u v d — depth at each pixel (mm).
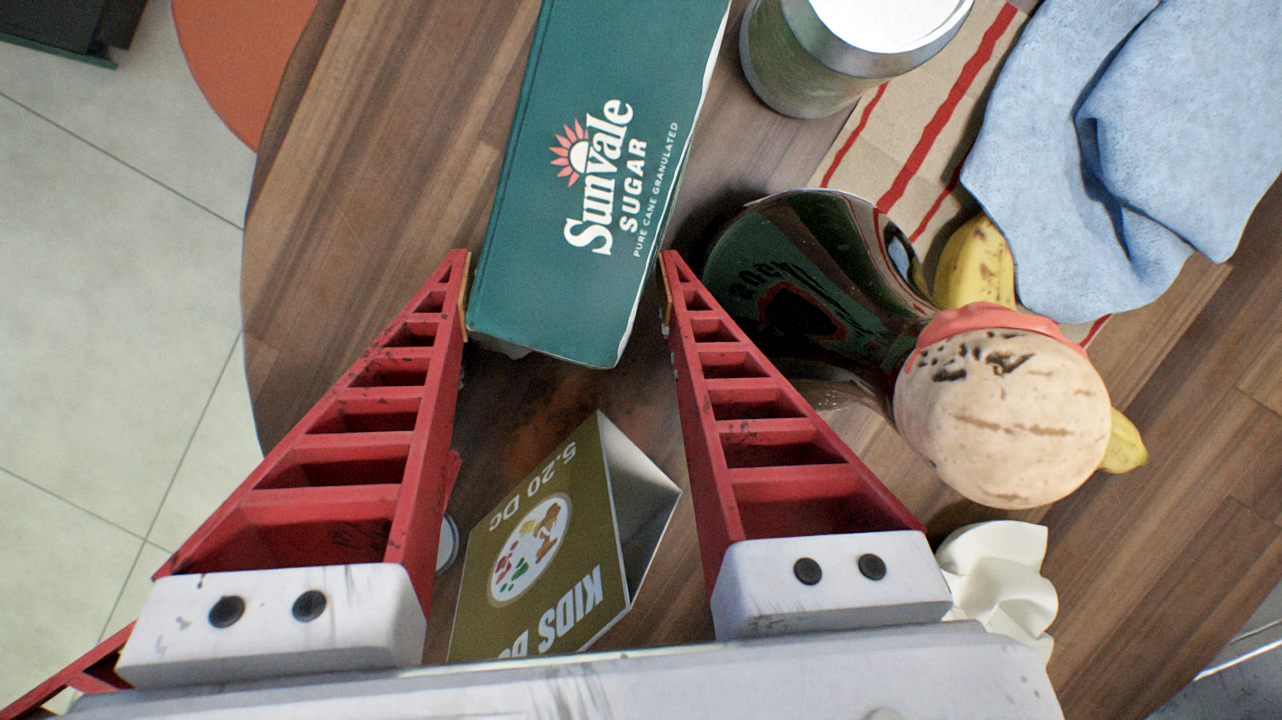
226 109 579
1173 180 283
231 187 1028
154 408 1105
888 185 312
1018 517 352
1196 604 364
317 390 335
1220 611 365
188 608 88
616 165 142
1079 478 91
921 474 346
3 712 121
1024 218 292
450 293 148
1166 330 330
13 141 1012
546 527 286
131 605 1184
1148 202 284
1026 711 84
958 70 303
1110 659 371
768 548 102
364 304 326
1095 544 356
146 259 1052
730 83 304
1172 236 299
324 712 75
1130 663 371
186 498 1140
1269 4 288
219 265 1054
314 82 303
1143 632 367
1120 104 280
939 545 355
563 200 144
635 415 339
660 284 166
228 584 91
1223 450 344
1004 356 91
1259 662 516
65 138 1012
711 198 315
